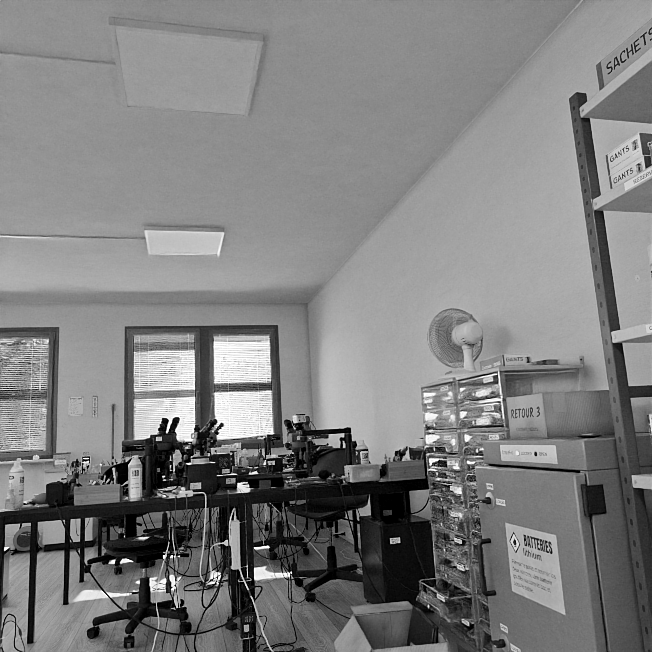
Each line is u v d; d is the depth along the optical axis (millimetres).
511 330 2836
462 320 2891
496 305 2967
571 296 2399
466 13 2355
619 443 1493
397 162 3635
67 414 6480
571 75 2384
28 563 5308
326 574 3750
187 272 5751
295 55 2556
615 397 1505
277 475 2998
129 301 6787
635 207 1573
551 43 2509
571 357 2403
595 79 2247
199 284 6218
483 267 3090
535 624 1680
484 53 2615
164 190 3850
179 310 6978
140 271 5630
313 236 4909
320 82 2762
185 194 3931
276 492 2926
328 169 3678
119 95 2776
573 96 1652
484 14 2366
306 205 4236
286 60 2586
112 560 5229
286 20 2337
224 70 2578
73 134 3099
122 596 3969
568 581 1534
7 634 3285
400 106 3006
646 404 2019
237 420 6902
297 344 7244
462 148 3304
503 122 2885
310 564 4623
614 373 1507
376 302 4775
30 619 3126
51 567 5071
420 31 2446
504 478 1833
